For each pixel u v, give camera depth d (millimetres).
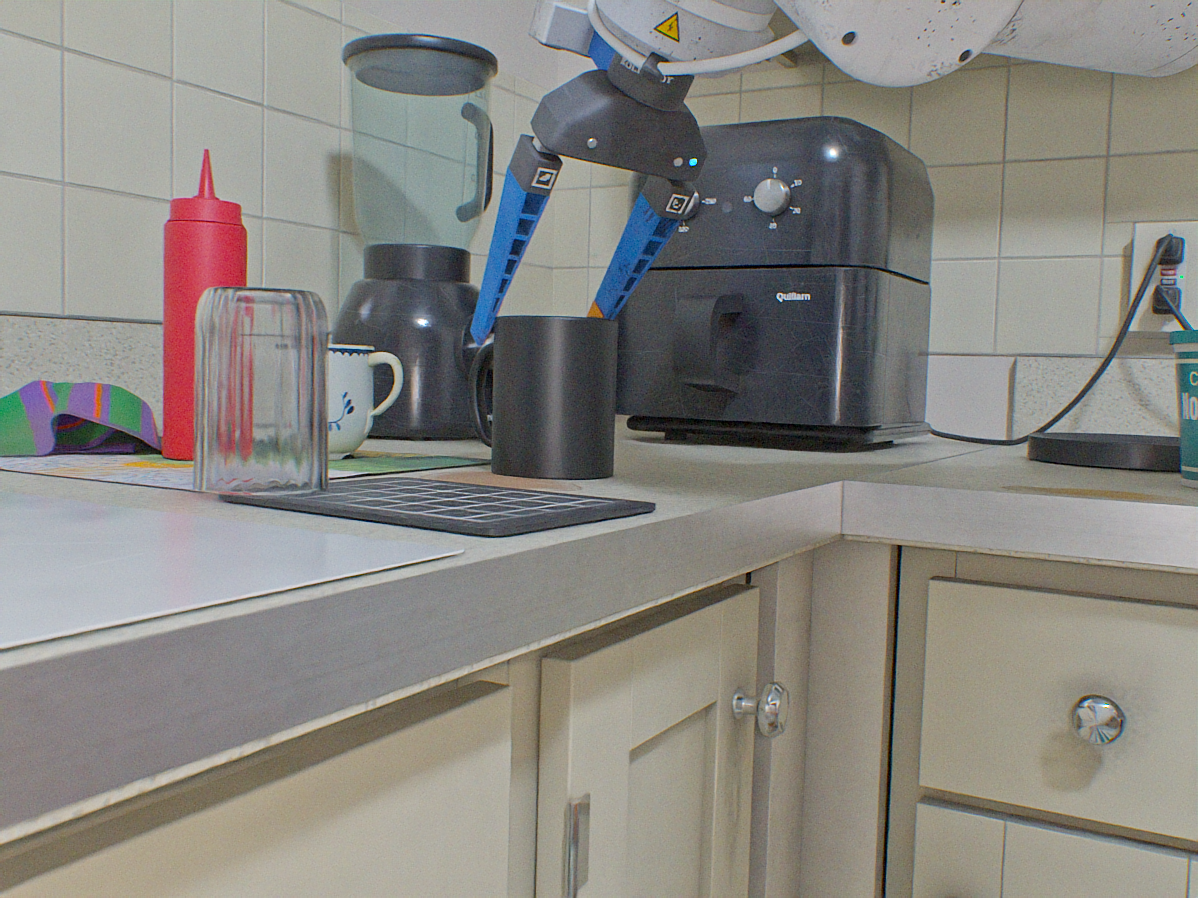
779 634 757
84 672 269
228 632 307
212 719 304
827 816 814
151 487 612
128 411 779
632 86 651
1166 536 673
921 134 1354
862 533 764
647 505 558
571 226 1597
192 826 338
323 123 1206
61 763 265
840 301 1013
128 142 1000
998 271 1319
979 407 1339
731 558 608
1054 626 735
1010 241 1310
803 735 812
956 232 1339
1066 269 1282
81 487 603
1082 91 1265
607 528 504
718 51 619
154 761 288
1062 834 739
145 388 1009
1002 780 756
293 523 491
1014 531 716
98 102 972
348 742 406
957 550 736
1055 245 1287
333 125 1219
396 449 936
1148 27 534
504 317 725
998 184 1314
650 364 1107
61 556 382
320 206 1208
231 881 353
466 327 1051
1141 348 1248
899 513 751
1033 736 745
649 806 626
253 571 365
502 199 703
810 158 1022
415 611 376
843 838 809
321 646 339
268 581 349
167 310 748
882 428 1083
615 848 576
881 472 846
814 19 460
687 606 659
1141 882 717
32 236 927
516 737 526
